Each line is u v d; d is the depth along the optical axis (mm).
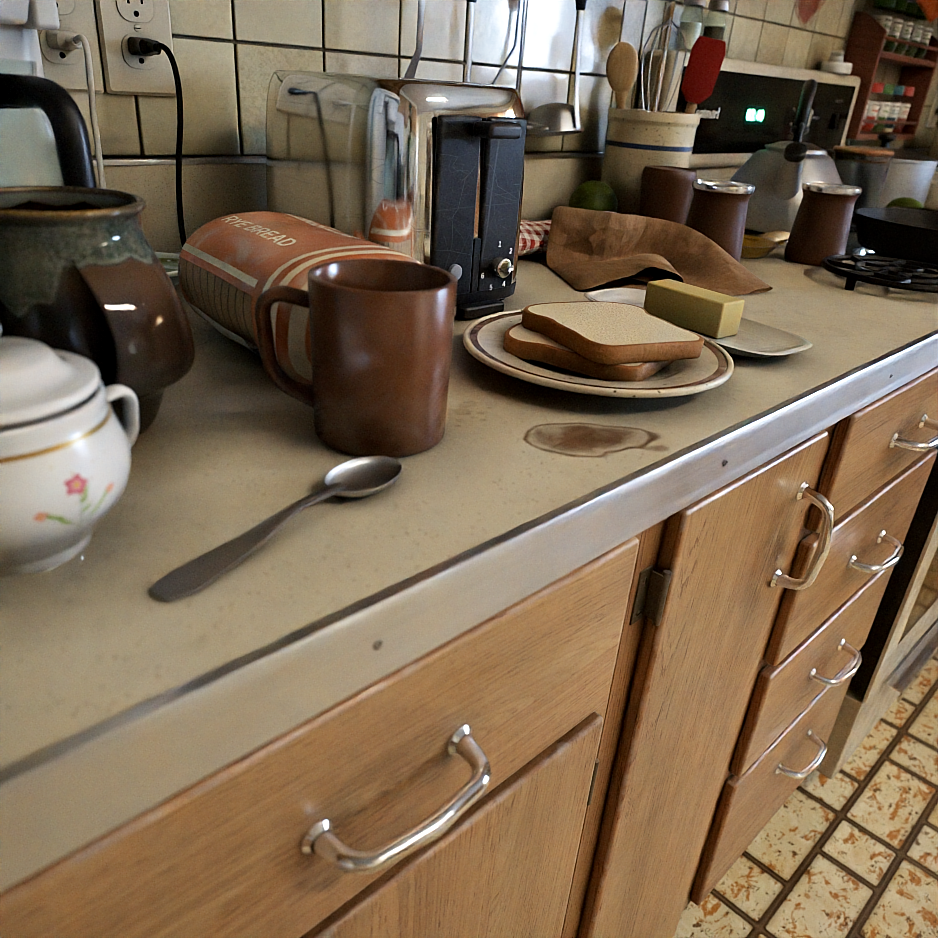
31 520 291
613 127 1163
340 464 427
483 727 454
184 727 267
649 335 560
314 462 427
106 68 725
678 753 741
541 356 563
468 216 670
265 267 502
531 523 382
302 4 836
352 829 397
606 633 525
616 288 790
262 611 308
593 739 579
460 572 346
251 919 366
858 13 1680
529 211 1188
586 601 486
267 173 772
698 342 558
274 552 345
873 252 1280
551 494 412
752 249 1043
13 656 276
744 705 845
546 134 1157
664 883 890
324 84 667
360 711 365
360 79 634
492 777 486
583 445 470
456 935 537
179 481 398
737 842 1094
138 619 298
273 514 375
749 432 519
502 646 434
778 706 959
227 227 573
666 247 958
